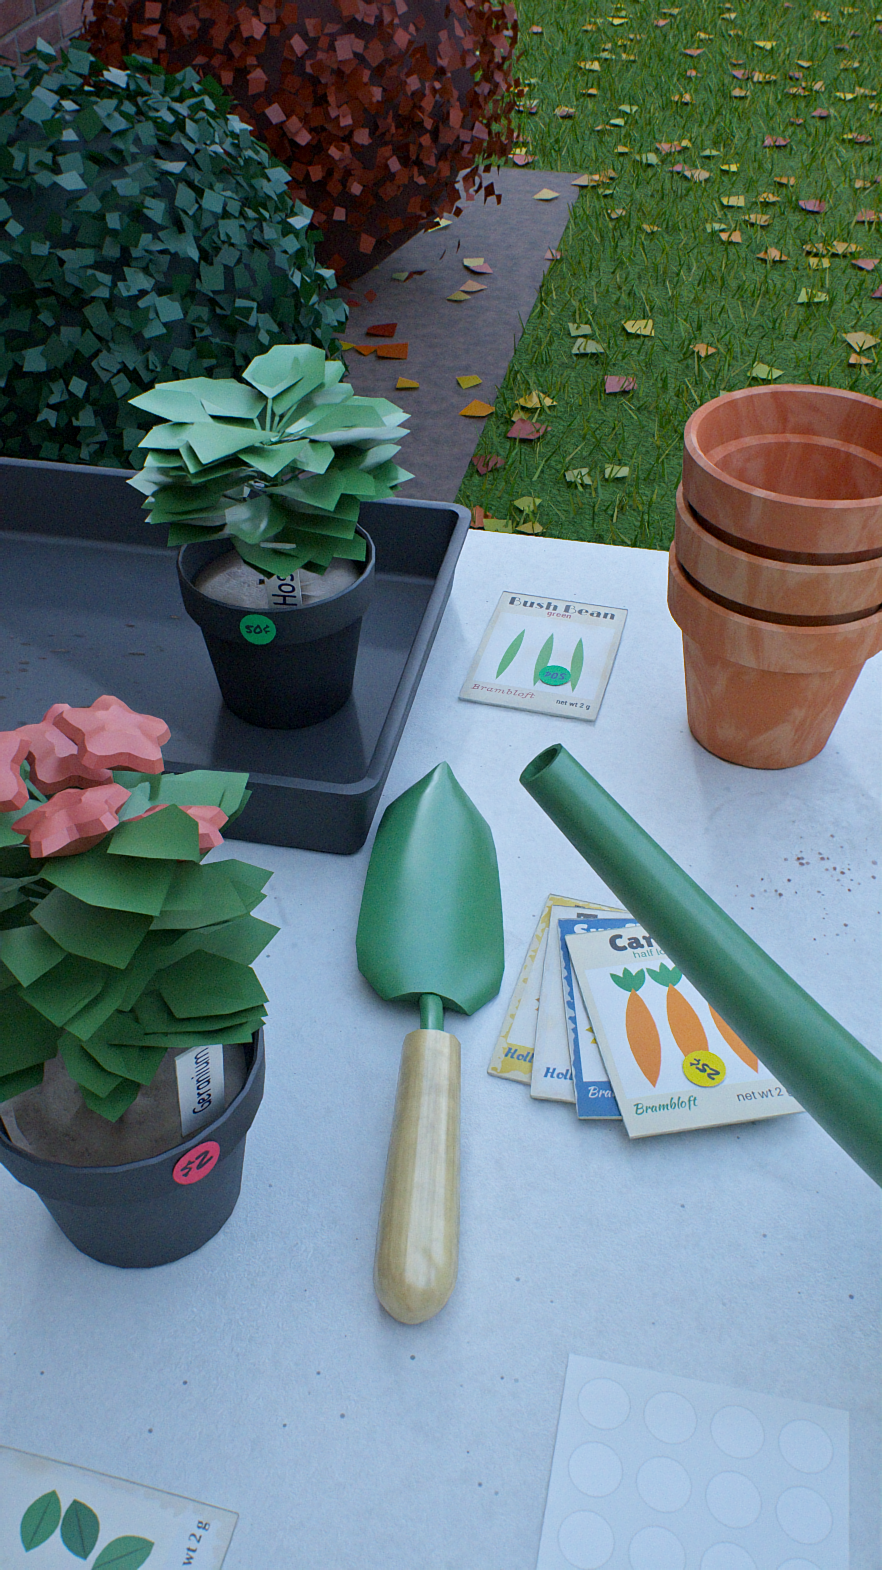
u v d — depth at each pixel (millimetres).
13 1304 550
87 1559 478
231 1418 517
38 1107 528
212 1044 470
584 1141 605
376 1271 539
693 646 755
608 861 453
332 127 2631
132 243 1844
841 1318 545
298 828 723
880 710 826
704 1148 603
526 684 841
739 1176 593
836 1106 476
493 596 915
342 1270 561
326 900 712
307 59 2647
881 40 4696
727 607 719
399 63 2676
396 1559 481
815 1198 585
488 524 2398
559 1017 649
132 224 1824
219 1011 477
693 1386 524
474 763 791
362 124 2665
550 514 2442
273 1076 631
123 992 433
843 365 2862
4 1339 539
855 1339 539
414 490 2496
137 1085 472
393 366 2866
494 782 779
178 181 1983
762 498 659
